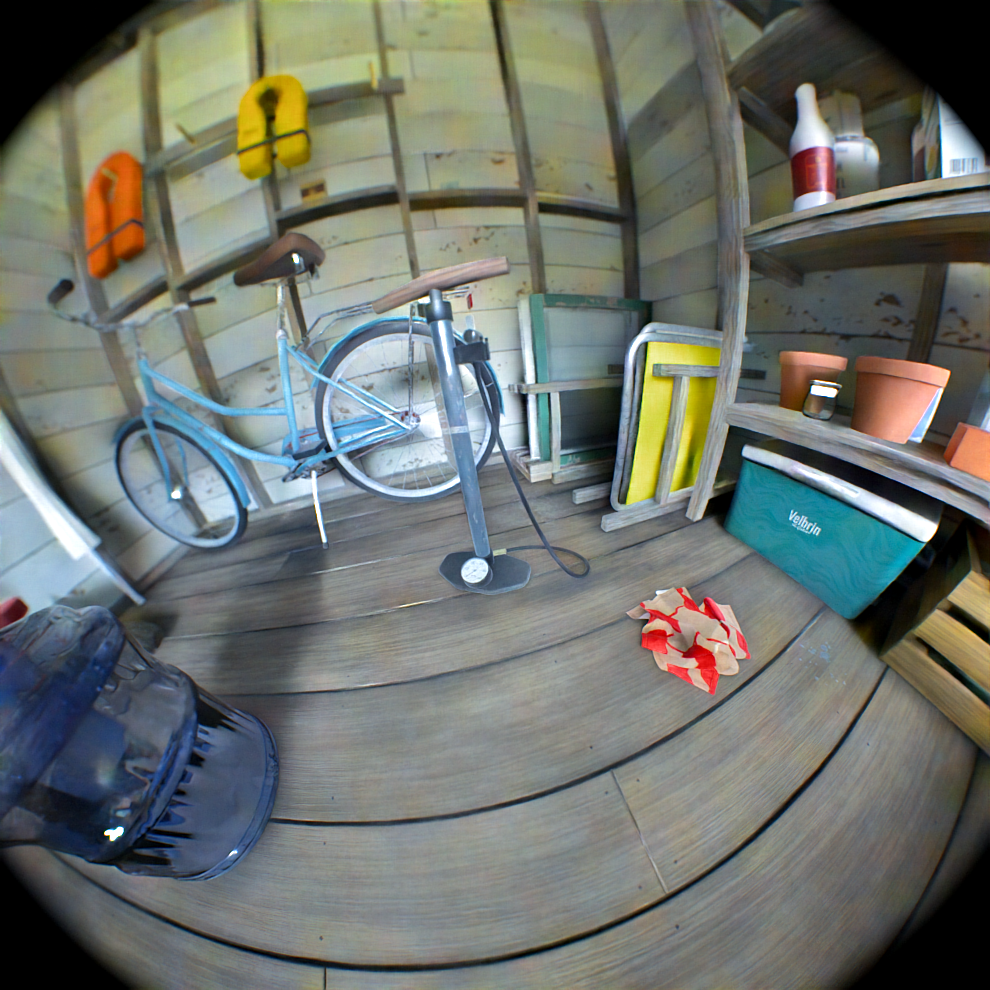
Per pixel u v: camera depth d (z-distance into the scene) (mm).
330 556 736
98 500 495
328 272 750
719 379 459
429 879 139
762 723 210
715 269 590
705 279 645
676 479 698
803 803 108
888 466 178
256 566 723
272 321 777
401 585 596
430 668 399
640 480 661
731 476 771
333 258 726
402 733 302
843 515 272
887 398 172
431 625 483
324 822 185
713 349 489
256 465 1048
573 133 577
